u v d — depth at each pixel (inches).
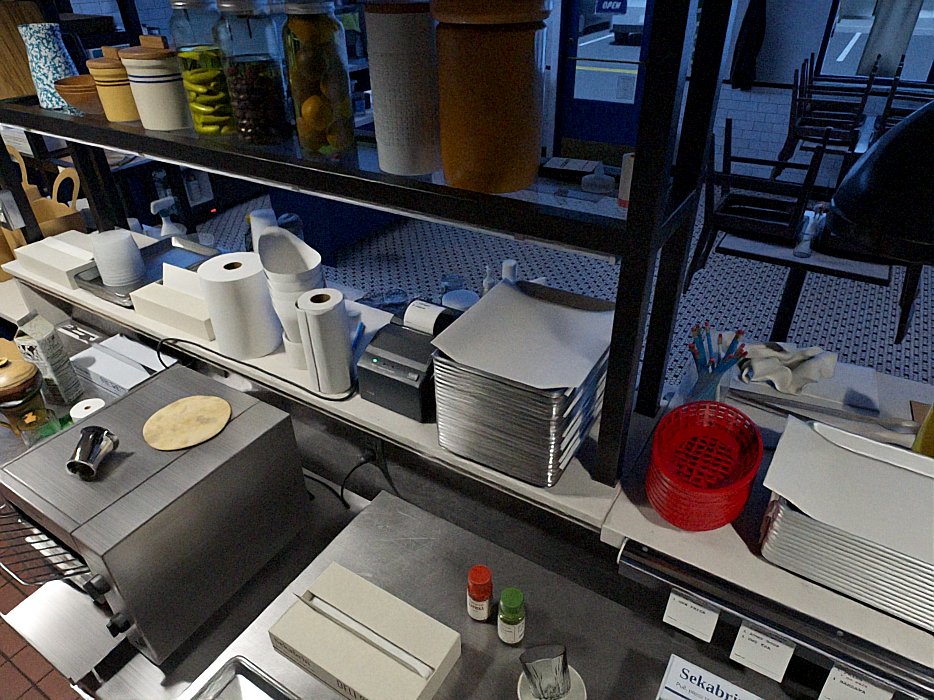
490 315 45.98
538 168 40.63
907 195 35.64
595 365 42.66
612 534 40.26
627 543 39.77
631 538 39.51
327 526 58.23
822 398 50.96
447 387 41.84
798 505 35.30
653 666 41.64
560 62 237.32
